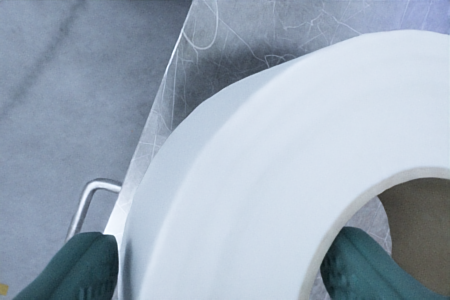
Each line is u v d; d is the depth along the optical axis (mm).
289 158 80
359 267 73
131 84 1093
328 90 82
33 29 1017
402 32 89
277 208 79
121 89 1095
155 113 217
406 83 89
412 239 144
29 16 1005
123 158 1169
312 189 82
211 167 73
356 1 206
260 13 203
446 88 94
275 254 79
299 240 81
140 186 115
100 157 1161
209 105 108
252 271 77
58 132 1121
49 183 1174
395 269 72
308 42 211
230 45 207
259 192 77
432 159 94
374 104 87
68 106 1097
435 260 135
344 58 84
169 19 1041
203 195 73
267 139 77
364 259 77
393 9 209
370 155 87
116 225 239
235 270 76
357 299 72
